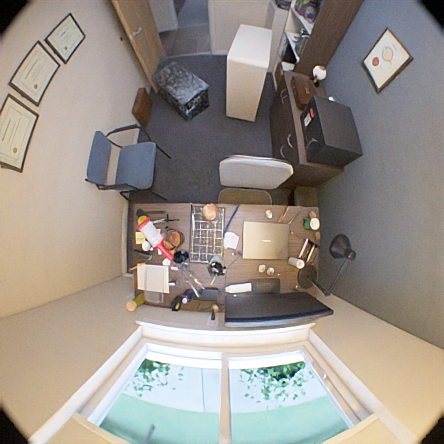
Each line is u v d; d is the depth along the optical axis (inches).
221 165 33.28
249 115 68.85
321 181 54.80
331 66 36.60
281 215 41.78
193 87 61.58
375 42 14.19
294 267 41.19
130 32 34.79
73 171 35.75
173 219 42.13
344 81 33.01
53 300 25.95
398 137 19.69
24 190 18.37
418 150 14.91
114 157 57.35
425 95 8.63
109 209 57.09
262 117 74.80
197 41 80.57
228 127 74.26
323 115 32.61
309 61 39.68
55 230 29.81
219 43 70.10
